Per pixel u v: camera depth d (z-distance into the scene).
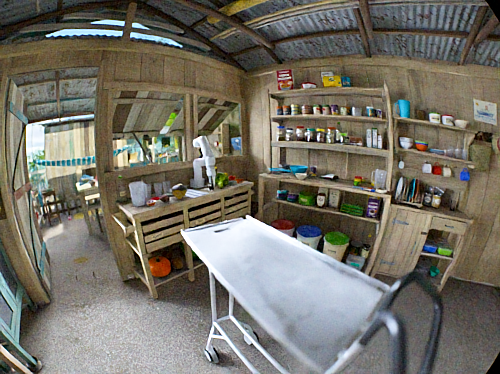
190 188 1.962
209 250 0.689
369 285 0.365
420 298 0.734
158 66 1.621
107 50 1.207
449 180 0.732
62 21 0.859
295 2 1.011
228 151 4.086
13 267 0.815
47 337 0.664
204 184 2.032
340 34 1.137
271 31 1.570
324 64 1.596
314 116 1.697
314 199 2.013
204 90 2.039
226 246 0.714
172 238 1.532
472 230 0.502
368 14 0.615
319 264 0.534
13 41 0.512
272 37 1.658
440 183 0.828
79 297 1.264
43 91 1.692
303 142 1.854
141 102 1.737
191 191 1.828
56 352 0.580
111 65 1.290
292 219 2.411
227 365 0.807
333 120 1.776
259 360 0.823
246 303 0.394
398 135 1.217
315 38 1.415
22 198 1.141
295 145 1.932
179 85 1.843
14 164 0.974
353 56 1.326
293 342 0.270
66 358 0.575
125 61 1.370
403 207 1.039
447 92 0.580
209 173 1.828
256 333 1.076
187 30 1.671
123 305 1.317
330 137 1.765
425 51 0.602
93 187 2.537
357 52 1.284
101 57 1.202
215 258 0.635
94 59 1.154
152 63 1.567
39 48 0.698
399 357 0.080
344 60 1.397
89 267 1.784
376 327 0.169
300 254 0.612
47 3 0.501
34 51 0.678
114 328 1.029
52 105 2.373
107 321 1.083
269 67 2.127
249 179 2.827
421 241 0.881
